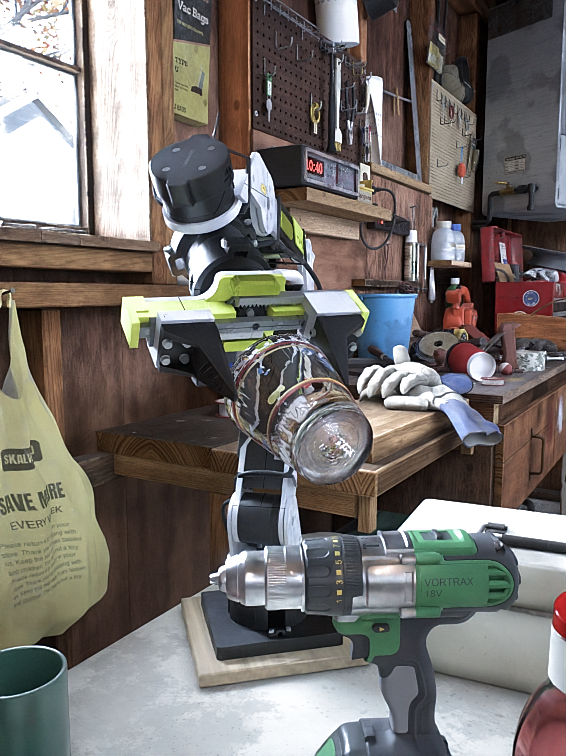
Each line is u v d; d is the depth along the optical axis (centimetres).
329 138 184.7
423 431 115.1
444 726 64.3
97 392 135.0
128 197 134.0
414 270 240.7
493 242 271.2
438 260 259.4
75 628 134.0
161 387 151.3
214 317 49.6
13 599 94.1
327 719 65.3
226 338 51.9
